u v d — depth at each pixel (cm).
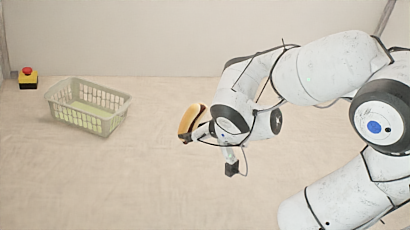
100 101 145.3
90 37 155.4
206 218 112.6
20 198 106.3
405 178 55.1
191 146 138.9
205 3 161.0
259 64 80.3
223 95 82.0
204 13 163.7
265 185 129.0
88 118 141.1
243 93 82.5
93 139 132.5
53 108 133.0
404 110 46.6
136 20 156.6
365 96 49.6
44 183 112.5
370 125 49.5
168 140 139.3
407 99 46.8
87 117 141.5
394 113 47.2
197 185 123.0
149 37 163.1
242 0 165.3
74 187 113.3
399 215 128.7
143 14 155.9
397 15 187.2
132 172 122.7
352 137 163.9
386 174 57.9
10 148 121.5
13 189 108.3
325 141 157.6
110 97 143.0
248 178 130.3
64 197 109.6
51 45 152.6
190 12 161.5
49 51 153.9
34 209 104.2
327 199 68.4
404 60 54.2
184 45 170.6
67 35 152.0
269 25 177.6
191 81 178.9
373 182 60.2
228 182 126.8
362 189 62.5
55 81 157.8
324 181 71.1
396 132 47.9
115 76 169.8
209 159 134.7
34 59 154.1
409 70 50.9
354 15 188.9
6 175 112.0
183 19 162.5
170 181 122.3
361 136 52.4
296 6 175.5
